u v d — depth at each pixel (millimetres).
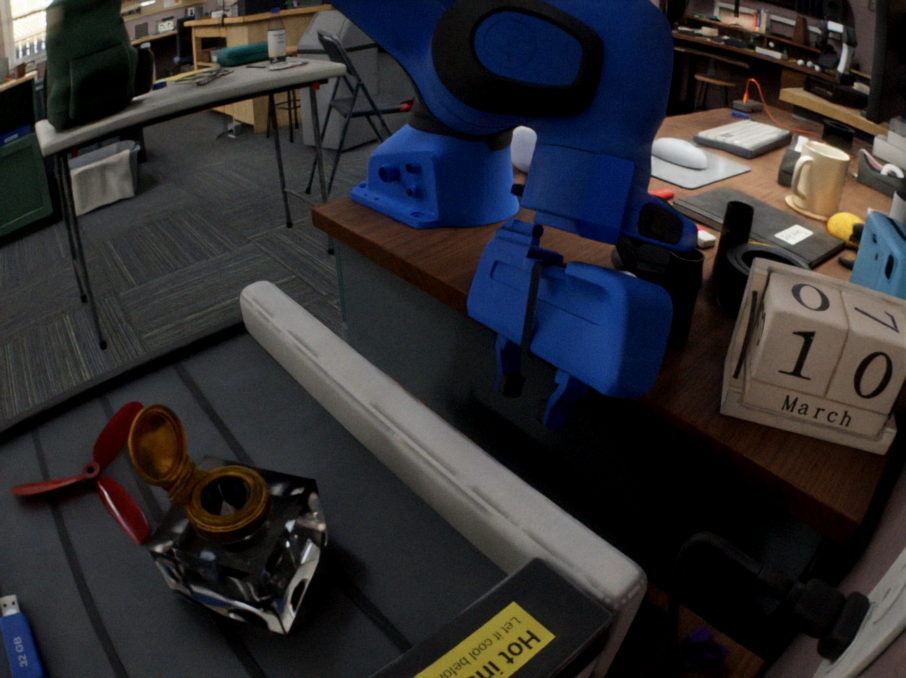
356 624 240
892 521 281
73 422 337
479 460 281
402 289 676
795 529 385
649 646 354
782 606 928
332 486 308
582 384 417
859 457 381
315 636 234
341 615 244
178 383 376
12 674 173
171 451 236
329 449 331
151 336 1818
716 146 1049
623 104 374
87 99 1319
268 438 336
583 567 231
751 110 1428
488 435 653
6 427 313
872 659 133
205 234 2480
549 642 202
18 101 2418
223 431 338
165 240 2443
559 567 235
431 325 658
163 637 223
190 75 1721
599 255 644
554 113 371
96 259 2311
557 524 249
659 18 367
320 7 3710
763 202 786
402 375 751
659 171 894
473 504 266
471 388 644
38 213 2589
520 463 627
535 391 563
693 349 498
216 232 2495
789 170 884
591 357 381
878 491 479
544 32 345
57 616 217
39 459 304
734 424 418
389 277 687
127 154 2803
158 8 5356
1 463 297
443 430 298
